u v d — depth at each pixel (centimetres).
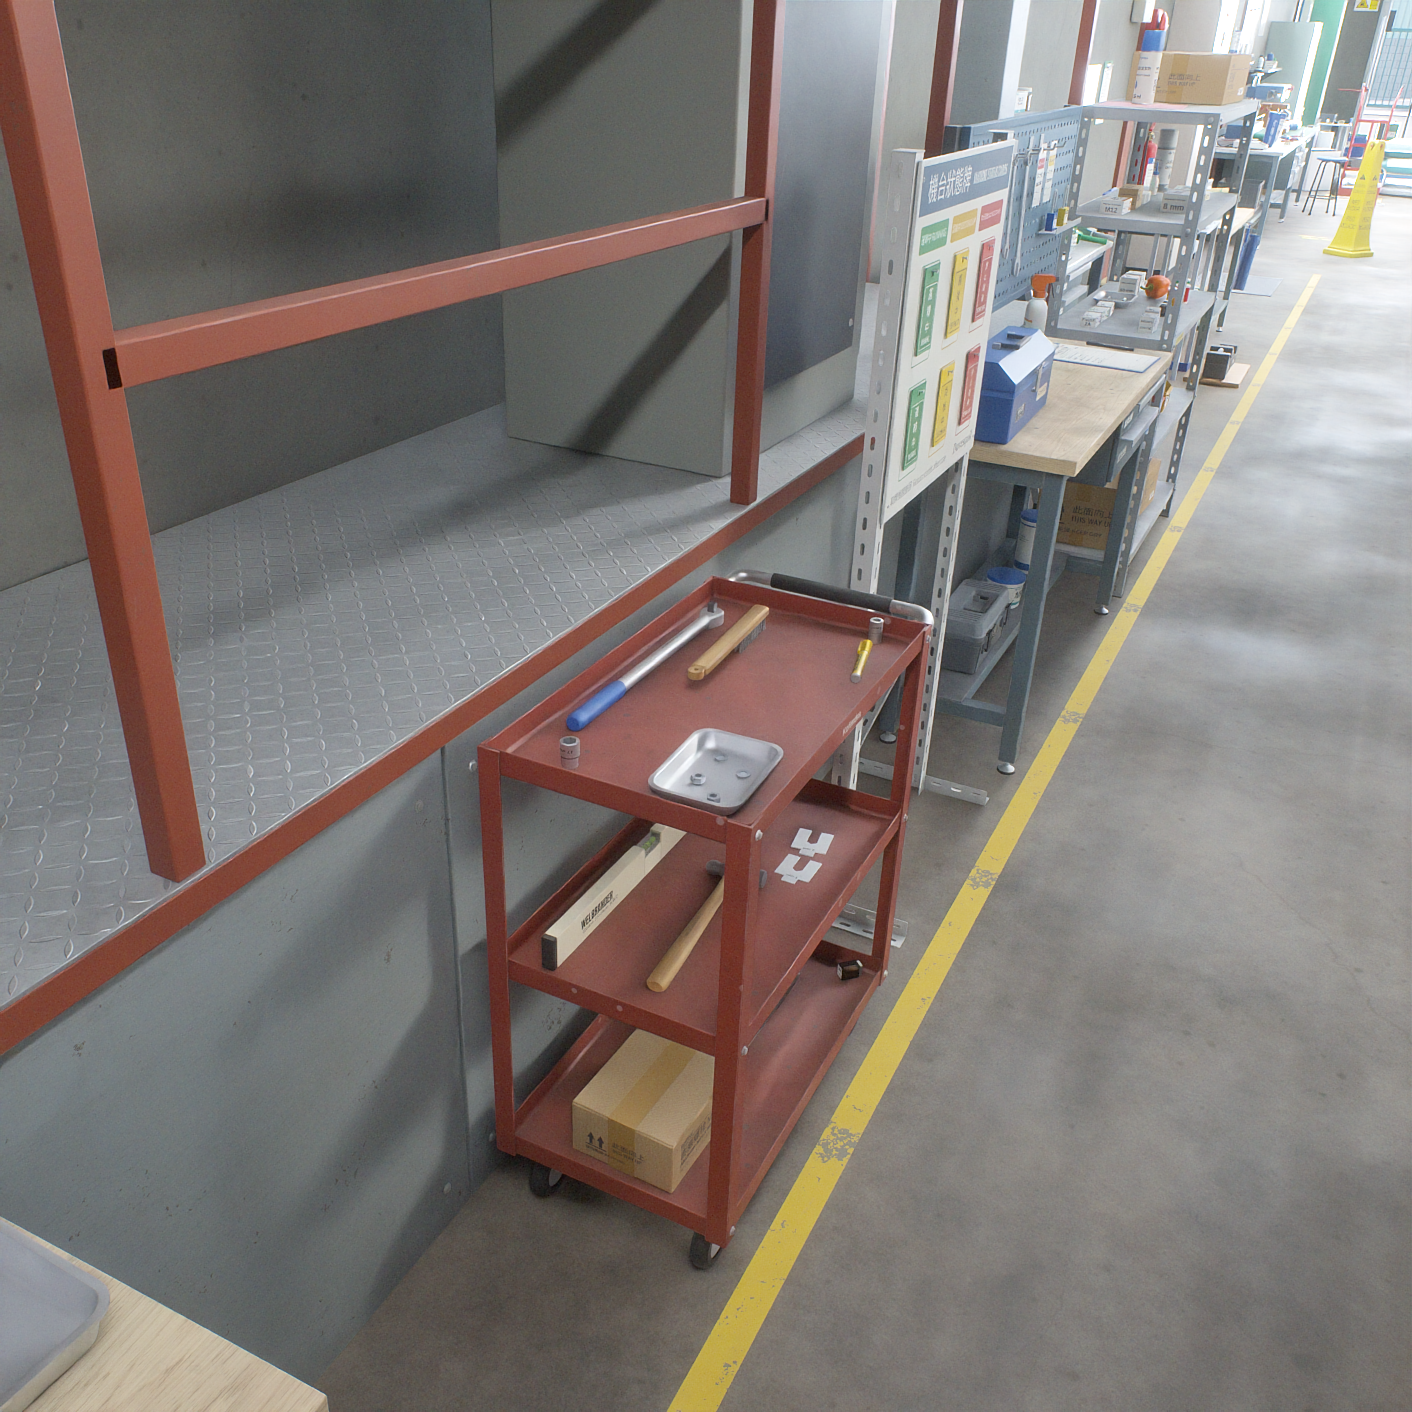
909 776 224.6
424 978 183.8
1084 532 452.3
